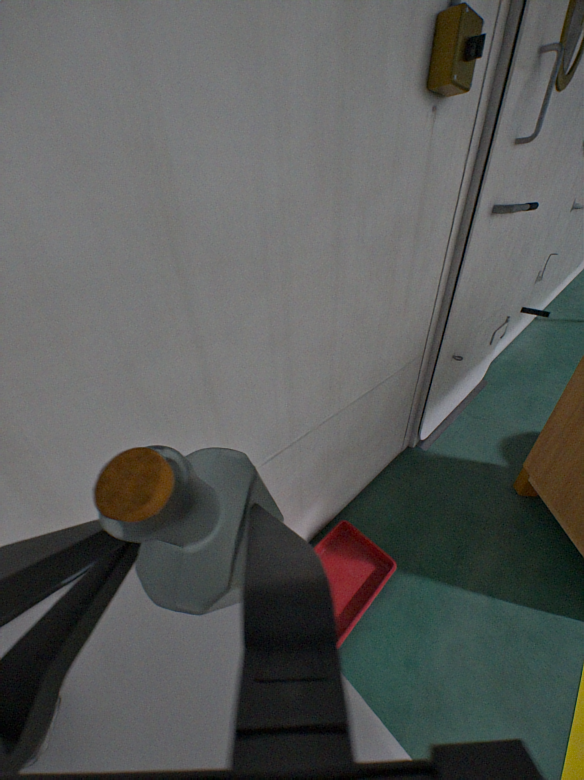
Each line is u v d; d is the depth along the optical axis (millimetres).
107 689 320
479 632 823
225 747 283
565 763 618
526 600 883
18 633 365
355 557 1009
